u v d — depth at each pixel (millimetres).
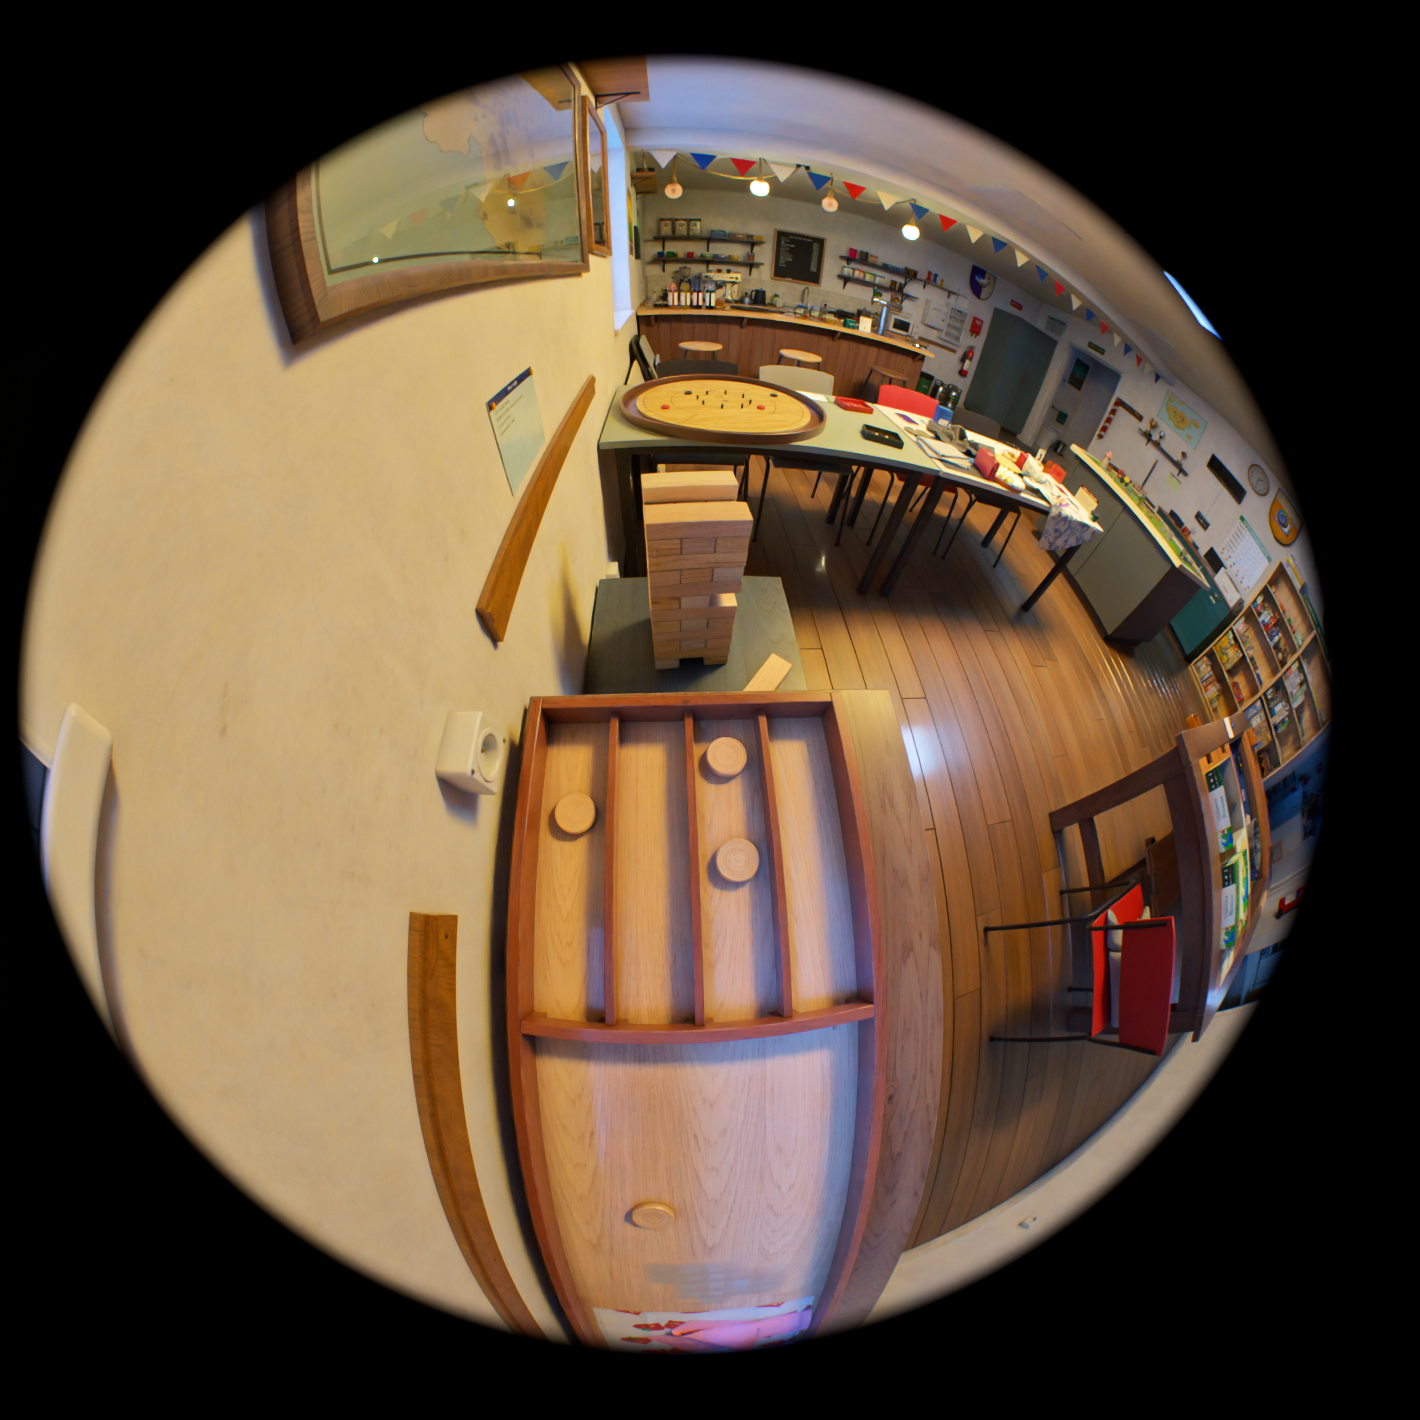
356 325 125
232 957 79
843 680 1488
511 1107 280
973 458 1177
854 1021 297
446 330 232
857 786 426
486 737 372
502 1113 272
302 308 67
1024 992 827
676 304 2049
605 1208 192
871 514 2086
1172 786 554
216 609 99
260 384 78
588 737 509
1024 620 1702
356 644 217
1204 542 1162
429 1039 201
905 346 2078
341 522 185
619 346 1401
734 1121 272
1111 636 1637
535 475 547
